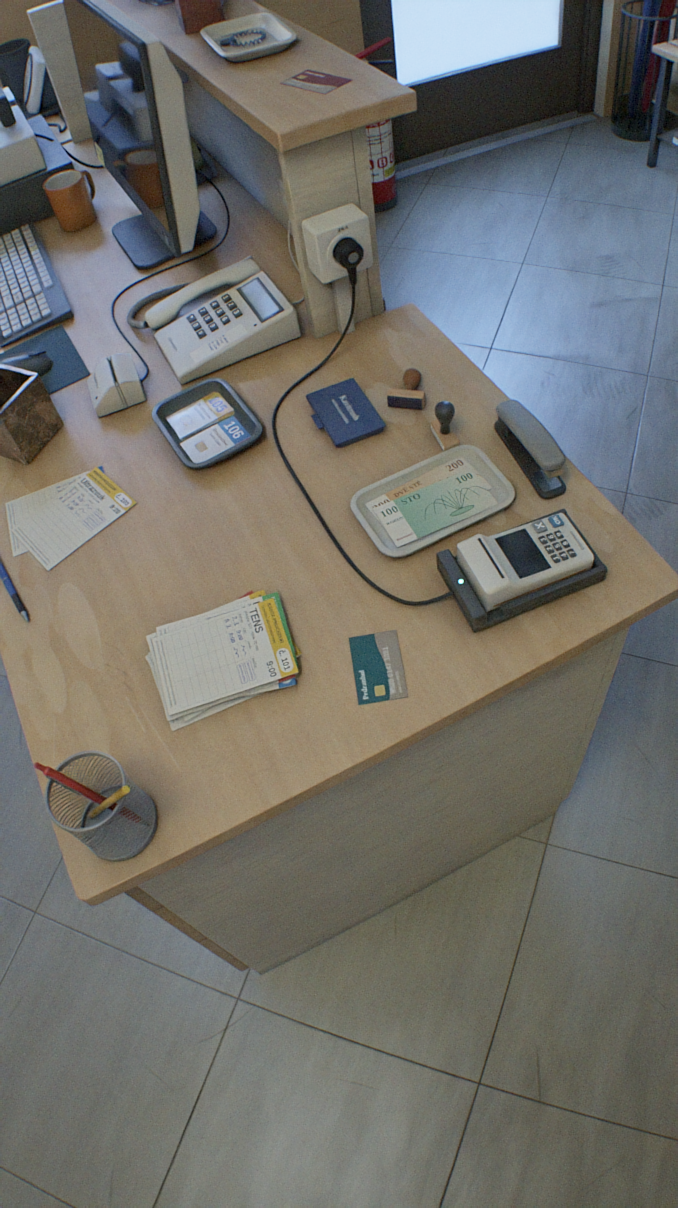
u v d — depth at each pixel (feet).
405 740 2.752
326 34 7.656
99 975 4.679
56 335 4.250
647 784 4.988
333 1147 4.022
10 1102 4.277
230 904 3.388
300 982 4.557
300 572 3.172
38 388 3.583
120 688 2.967
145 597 3.188
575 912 4.605
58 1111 4.235
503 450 3.416
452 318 7.743
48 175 4.842
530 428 3.215
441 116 9.333
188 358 3.855
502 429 3.427
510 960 4.497
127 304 4.344
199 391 3.776
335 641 2.981
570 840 4.853
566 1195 3.749
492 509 3.193
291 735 2.789
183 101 3.432
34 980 4.688
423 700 2.809
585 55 9.405
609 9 8.820
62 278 4.598
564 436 6.714
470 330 7.612
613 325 7.466
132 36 3.203
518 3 8.641
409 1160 3.945
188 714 2.859
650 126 9.666
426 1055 4.253
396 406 3.607
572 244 8.287
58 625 3.160
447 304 7.877
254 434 3.528
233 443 3.583
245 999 4.529
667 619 5.635
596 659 3.254
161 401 3.727
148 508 3.453
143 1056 4.387
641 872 4.684
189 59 3.626
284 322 3.854
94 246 4.762
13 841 5.226
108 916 4.885
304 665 2.938
